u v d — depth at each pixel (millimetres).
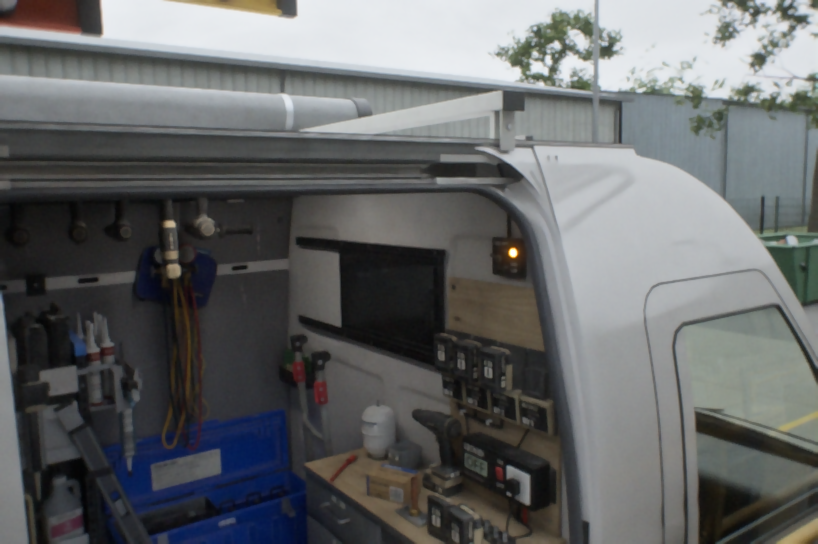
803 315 2318
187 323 2783
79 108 2288
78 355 2365
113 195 1221
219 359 3056
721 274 2081
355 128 2249
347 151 1474
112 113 2351
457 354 1999
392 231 2432
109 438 2817
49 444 2358
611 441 1718
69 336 2395
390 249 2402
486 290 2015
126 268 2754
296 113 2737
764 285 2208
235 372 3109
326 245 2793
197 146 1286
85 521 2687
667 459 1849
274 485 3182
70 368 2361
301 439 3215
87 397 2400
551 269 1731
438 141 1596
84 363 2385
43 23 1298
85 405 2398
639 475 1780
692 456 1916
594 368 1705
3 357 925
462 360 1982
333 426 2950
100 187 1226
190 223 2475
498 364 1860
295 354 2831
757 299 2170
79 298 2672
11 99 2171
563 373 1720
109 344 2519
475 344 1965
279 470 3278
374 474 2129
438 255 2175
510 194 1780
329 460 2430
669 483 1854
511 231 1930
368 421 2404
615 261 1823
